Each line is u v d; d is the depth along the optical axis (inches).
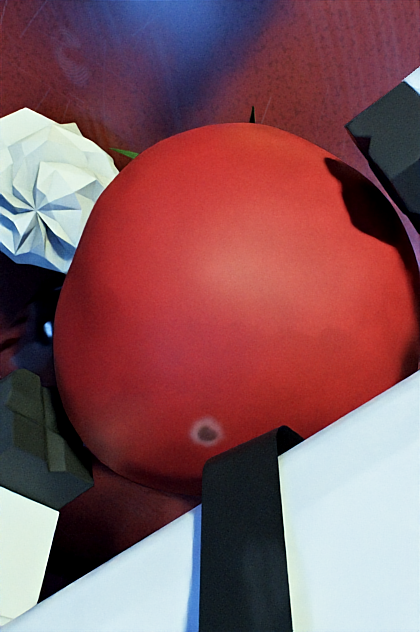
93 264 3.68
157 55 9.09
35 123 8.93
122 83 9.30
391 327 3.50
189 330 3.33
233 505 2.28
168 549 2.41
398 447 2.08
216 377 3.36
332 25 8.69
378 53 8.78
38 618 2.61
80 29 9.04
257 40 8.87
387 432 2.14
